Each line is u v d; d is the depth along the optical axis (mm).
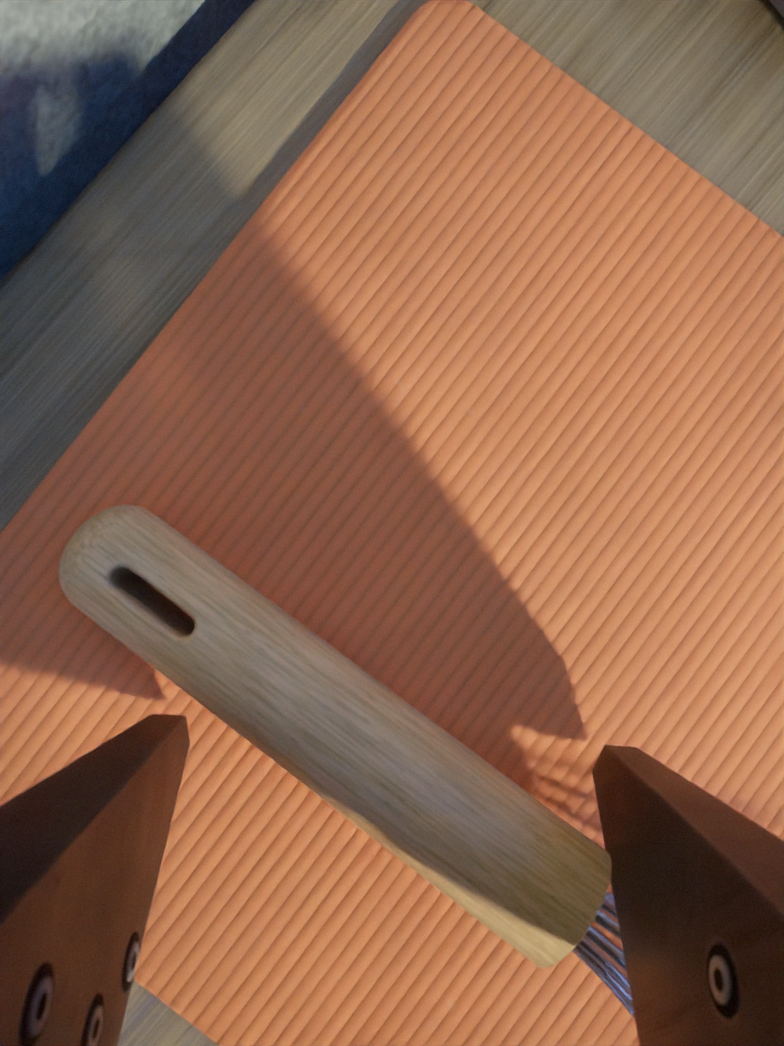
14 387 171
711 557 170
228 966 163
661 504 170
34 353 172
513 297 171
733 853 106
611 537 169
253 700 141
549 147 173
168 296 173
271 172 175
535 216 172
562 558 169
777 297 173
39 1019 85
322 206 171
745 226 173
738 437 171
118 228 174
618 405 171
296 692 141
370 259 171
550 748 167
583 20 178
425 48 174
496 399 170
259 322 170
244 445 168
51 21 153
